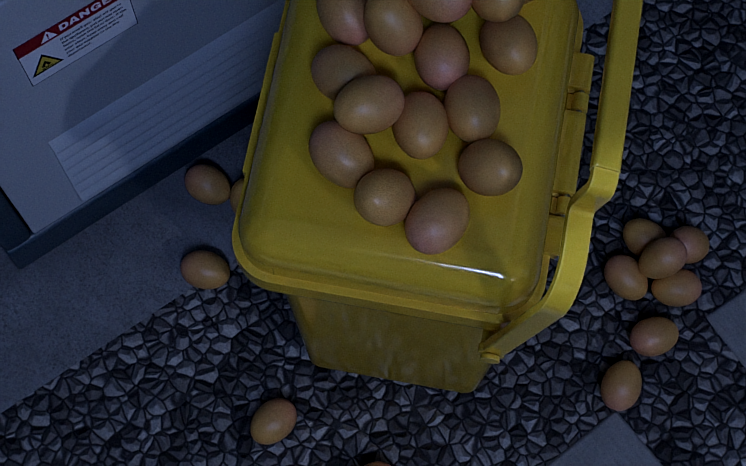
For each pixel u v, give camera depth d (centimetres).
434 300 103.8
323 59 102.0
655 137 159.4
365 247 101.1
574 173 107.6
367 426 147.6
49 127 130.2
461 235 98.9
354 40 104.3
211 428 147.3
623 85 91.6
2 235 142.6
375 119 98.2
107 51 125.2
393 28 101.1
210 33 134.7
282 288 105.8
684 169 158.1
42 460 145.9
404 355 133.7
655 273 148.0
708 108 160.8
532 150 103.8
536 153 103.9
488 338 106.3
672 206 156.5
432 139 99.9
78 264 153.4
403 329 122.7
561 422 147.9
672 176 157.8
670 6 165.3
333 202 102.1
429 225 97.3
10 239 144.6
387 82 98.9
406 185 98.5
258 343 150.5
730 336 151.0
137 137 142.9
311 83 105.4
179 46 133.0
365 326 124.4
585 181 157.5
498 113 101.4
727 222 156.0
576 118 109.1
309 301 118.9
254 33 139.9
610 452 146.5
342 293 104.7
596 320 151.9
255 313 151.7
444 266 100.8
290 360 149.9
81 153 137.7
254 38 140.2
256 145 108.8
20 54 116.3
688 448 147.1
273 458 146.3
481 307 103.2
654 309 152.4
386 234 101.3
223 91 145.7
